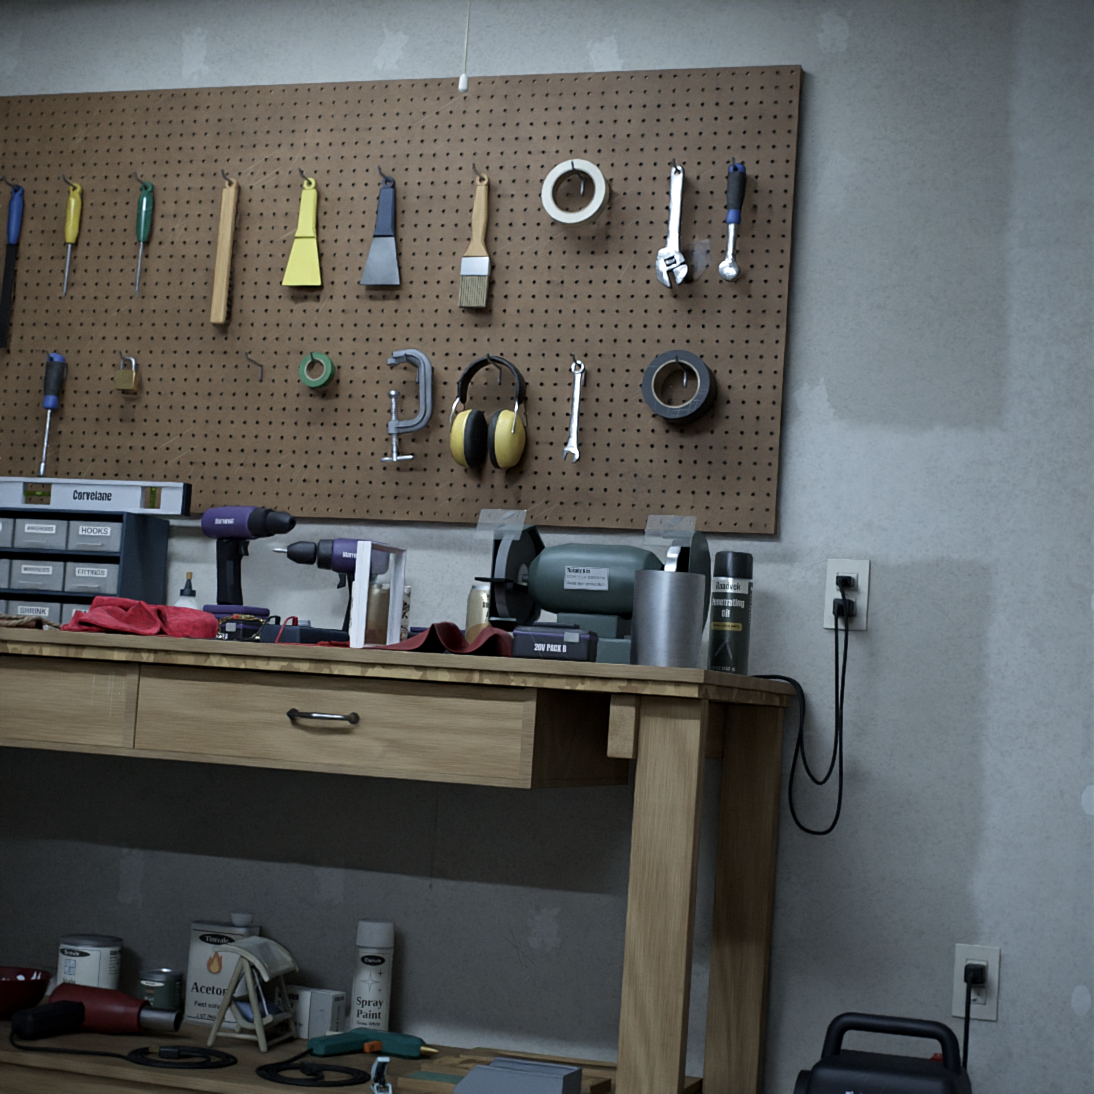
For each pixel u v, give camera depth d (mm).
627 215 3537
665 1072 2829
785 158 3457
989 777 3280
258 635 3382
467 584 3594
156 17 3905
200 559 3765
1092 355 3291
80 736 3156
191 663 3069
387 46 3743
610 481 3502
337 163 3723
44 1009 3270
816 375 3432
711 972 3323
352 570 3512
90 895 3773
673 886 2850
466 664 2918
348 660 2977
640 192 3536
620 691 2854
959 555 3329
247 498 3717
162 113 3850
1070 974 3112
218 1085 3022
